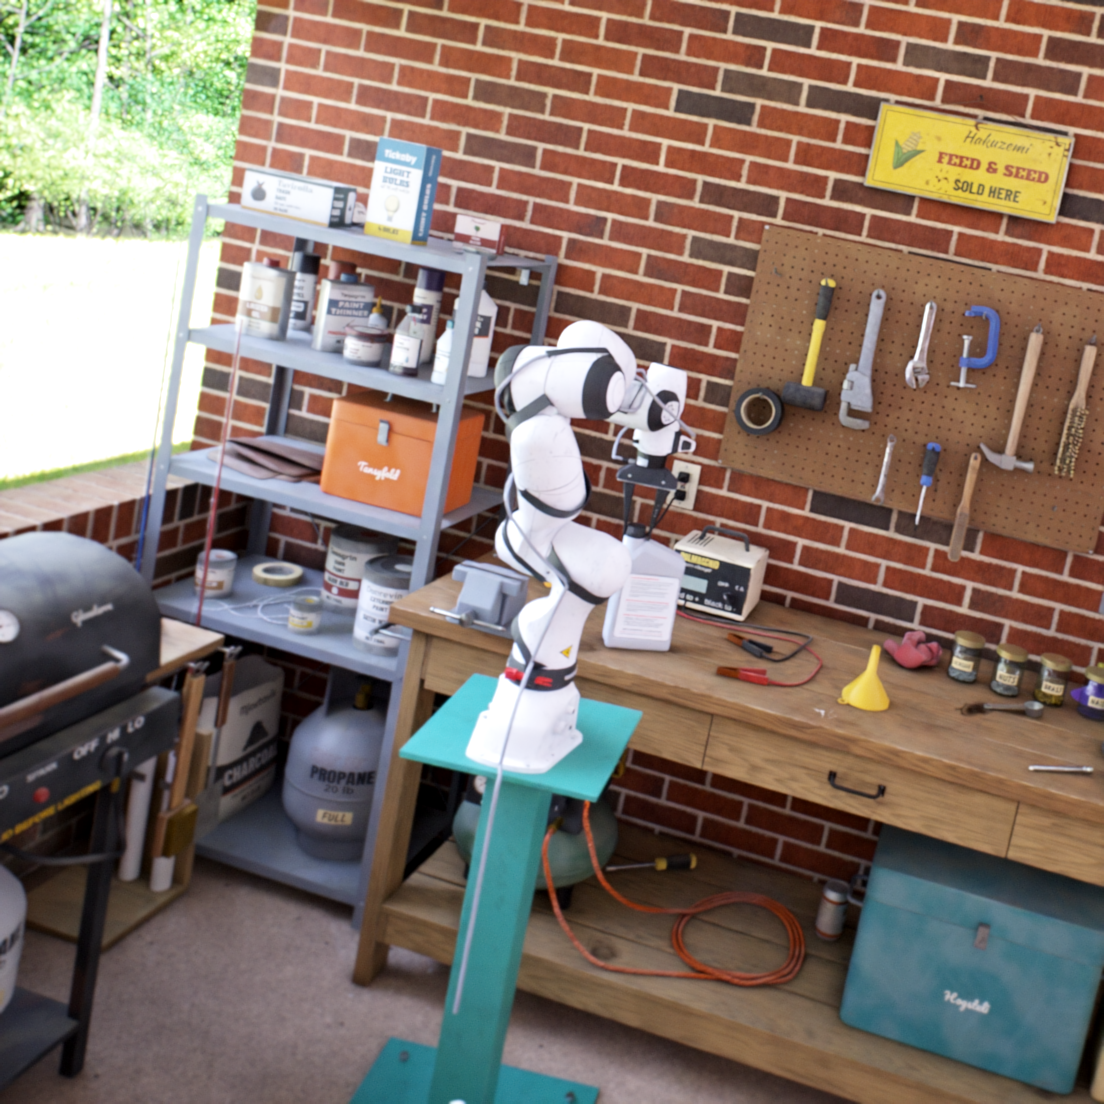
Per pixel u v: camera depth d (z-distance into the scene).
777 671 2.463
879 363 2.780
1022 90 2.699
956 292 2.734
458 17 2.945
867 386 2.728
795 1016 2.409
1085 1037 2.337
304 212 2.673
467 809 2.628
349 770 2.730
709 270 2.864
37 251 15.881
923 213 2.757
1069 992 2.319
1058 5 2.671
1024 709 2.533
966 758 2.229
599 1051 2.470
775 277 2.813
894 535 2.826
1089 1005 2.319
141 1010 2.330
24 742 1.833
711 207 2.856
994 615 2.789
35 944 2.446
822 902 2.687
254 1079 2.220
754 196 2.830
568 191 2.918
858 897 2.885
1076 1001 2.317
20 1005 2.135
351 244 2.581
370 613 2.685
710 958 2.538
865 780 2.255
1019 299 2.708
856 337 2.786
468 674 2.397
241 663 3.023
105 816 2.084
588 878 2.736
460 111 2.957
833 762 2.264
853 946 2.684
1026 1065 2.345
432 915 2.492
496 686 2.200
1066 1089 2.336
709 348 2.881
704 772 2.955
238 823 2.868
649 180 2.877
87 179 20.693
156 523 2.719
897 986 2.385
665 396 2.266
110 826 2.090
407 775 2.482
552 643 1.990
